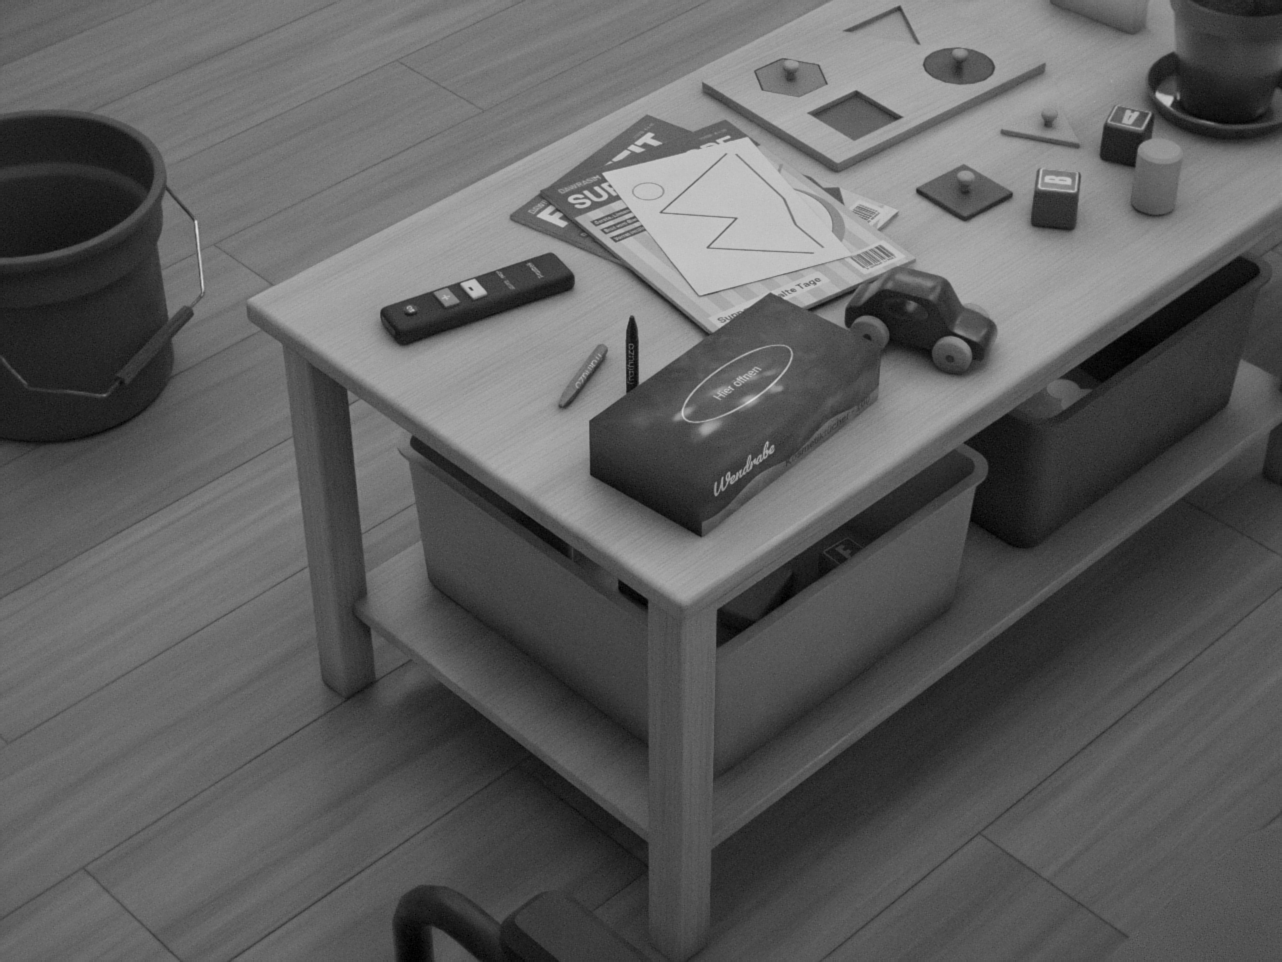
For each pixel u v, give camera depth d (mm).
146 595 2552
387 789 2346
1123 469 2483
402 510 2654
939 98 2392
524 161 2329
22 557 2597
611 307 2152
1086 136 2360
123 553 2602
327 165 3167
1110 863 2273
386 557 2596
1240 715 2417
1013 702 2431
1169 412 2492
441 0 3490
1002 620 2352
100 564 2589
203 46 3395
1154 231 2239
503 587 2277
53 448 2734
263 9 3472
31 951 2198
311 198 3110
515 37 3411
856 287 2163
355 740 2395
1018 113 2392
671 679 1967
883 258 2190
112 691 2446
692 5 3477
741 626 2332
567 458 1996
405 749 2385
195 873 2267
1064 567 2408
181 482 2690
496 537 2238
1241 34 2285
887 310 2081
